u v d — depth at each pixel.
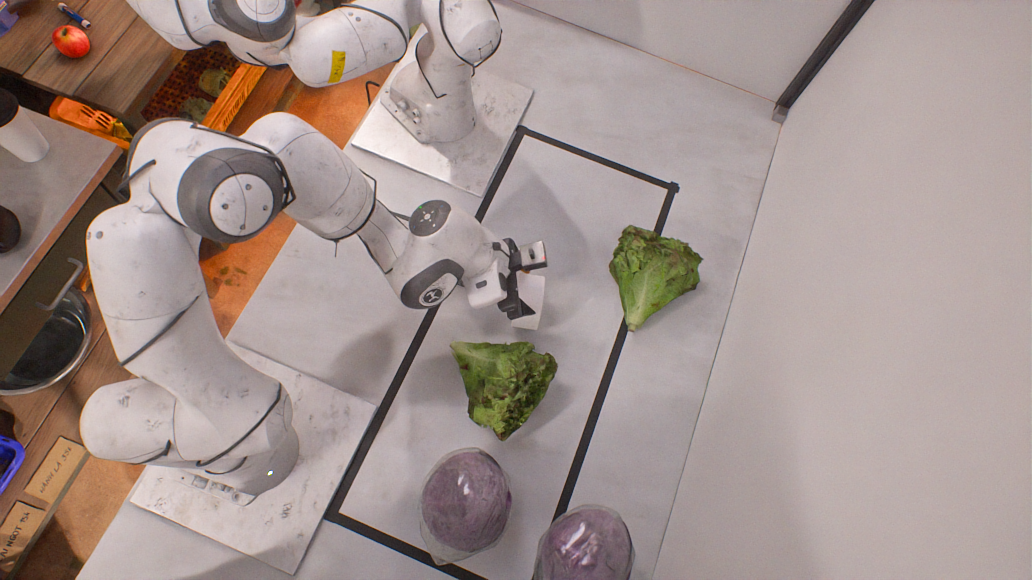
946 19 0.895
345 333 1.267
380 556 1.124
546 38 1.597
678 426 1.261
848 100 1.160
